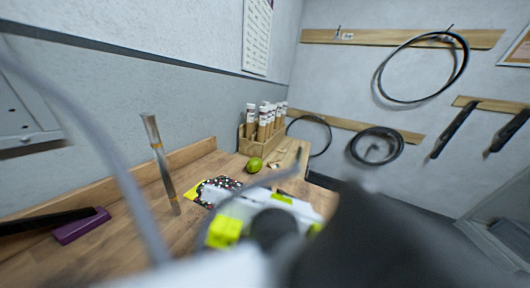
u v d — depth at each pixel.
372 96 1.320
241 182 0.408
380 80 1.190
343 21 1.201
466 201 1.336
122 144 0.305
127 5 0.254
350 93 1.384
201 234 0.075
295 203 0.167
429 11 0.994
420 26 1.037
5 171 0.191
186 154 0.455
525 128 1.020
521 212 1.181
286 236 0.102
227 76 0.565
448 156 1.261
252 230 0.117
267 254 0.085
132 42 0.274
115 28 0.249
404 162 1.423
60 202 0.233
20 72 0.069
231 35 0.522
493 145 1.087
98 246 0.230
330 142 1.587
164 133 0.386
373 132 1.416
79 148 0.248
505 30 0.889
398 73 1.185
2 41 0.160
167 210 0.306
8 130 0.179
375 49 1.186
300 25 1.337
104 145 0.073
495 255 1.112
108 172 0.296
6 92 0.171
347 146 1.596
